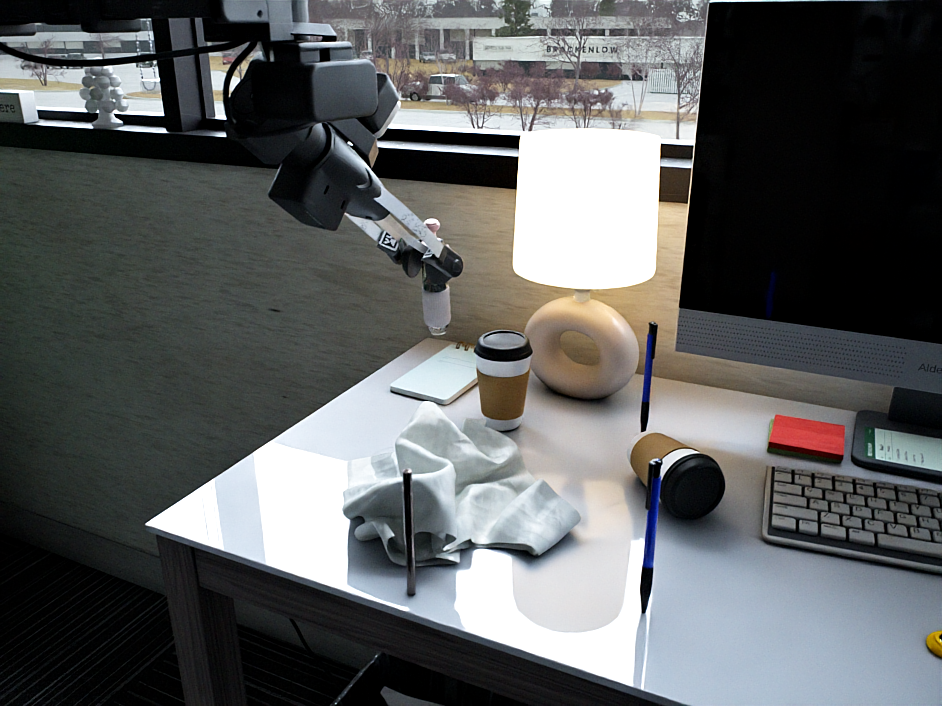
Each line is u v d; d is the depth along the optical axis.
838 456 0.881
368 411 1.012
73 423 1.794
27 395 1.835
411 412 1.009
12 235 1.672
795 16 0.792
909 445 0.904
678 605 0.671
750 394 1.053
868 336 0.851
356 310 1.345
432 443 0.841
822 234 0.841
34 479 1.937
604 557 0.732
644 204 0.913
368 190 0.668
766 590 0.688
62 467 1.869
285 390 1.477
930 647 0.620
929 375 0.837
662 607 0.669
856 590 0.688
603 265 0.914
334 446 0.928
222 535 0.766
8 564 1.959
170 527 0.779
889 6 0.756
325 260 1.339
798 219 0.847
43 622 1.768
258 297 1.431
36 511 1.980
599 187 0.885
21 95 1.525
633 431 0.959
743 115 0.840
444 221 1.217
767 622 0.652
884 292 0.831
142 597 1.845
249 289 1.434
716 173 0.869
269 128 0.583
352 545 0.751
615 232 0.904
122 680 1.610
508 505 0.774
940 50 0.749
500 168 1.136
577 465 0.886
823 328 0.869
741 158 0.853
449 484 0.729
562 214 0.903
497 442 0.861
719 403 1.029
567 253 0.914
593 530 0.772
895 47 0.764
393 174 1.215
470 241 1.209
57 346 1.728
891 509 0.774
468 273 1.229
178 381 1.596
